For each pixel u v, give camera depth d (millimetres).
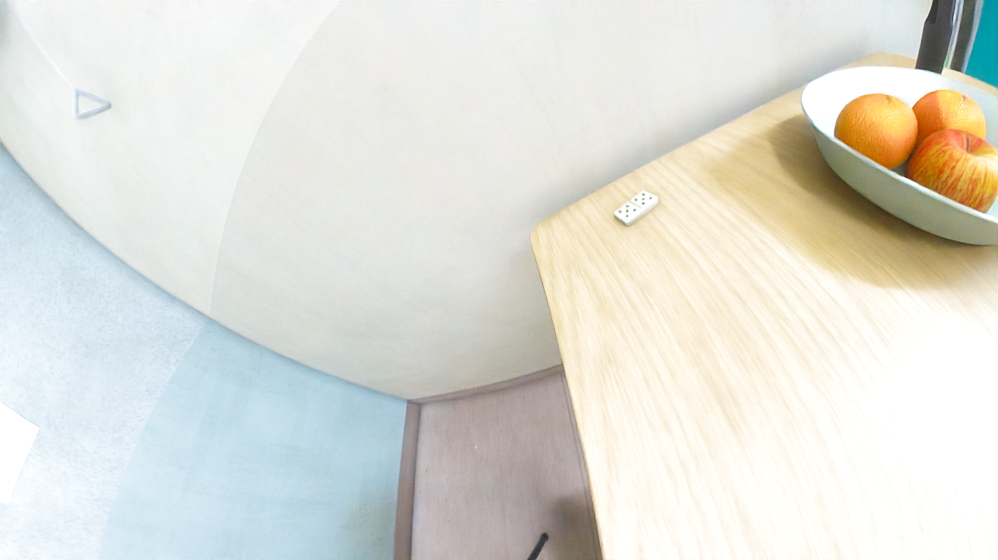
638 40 163
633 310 163
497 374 800
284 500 418
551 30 163
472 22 156
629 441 111
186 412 322
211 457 322
